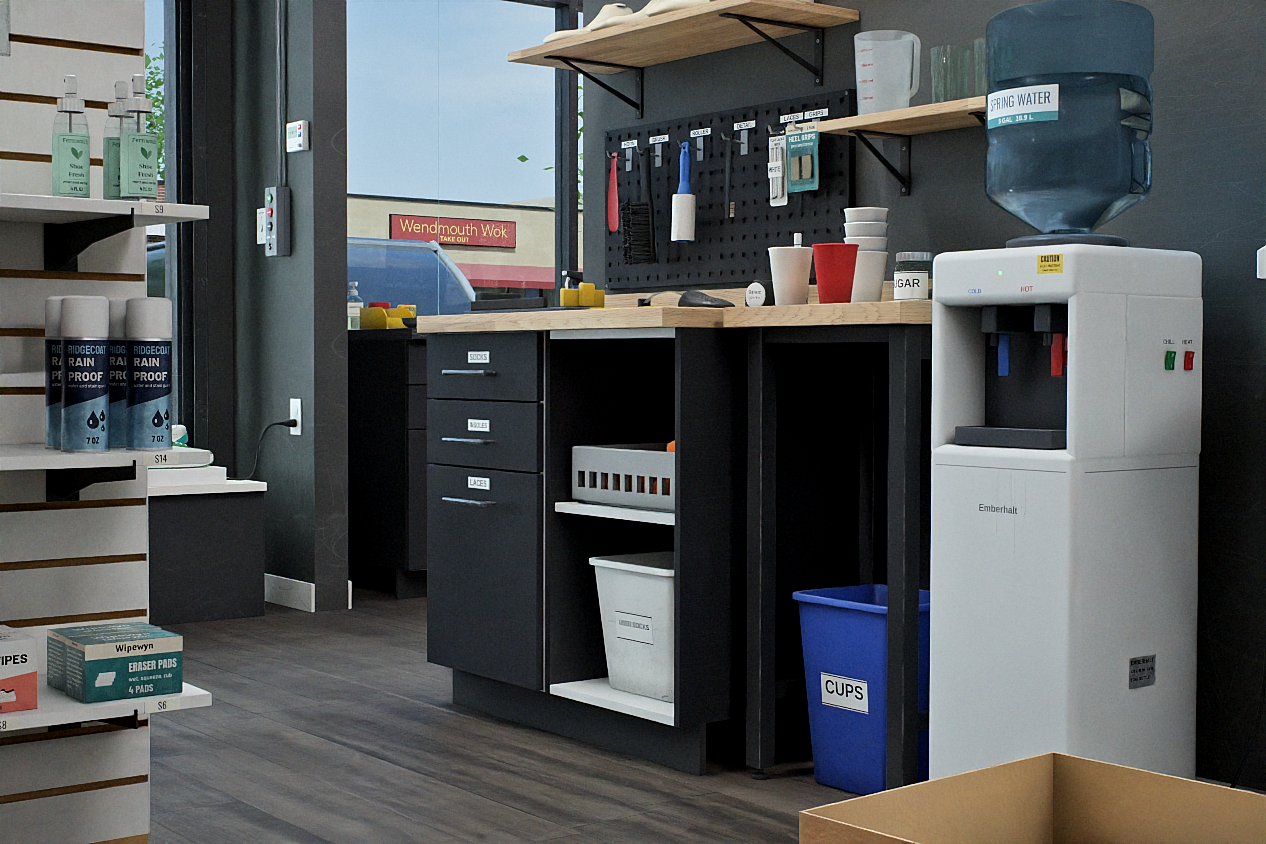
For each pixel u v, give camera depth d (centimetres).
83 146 216.6
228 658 468.2
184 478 530.5
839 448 356.1
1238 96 290.0
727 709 339.6
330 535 558.4
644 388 379.7
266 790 323.6
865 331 308.3
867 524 349.6
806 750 358.2
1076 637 270.5
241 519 541.4
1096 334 271.0
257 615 545.6
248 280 589.8
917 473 302.3
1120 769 98.4
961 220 338.3
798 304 328.6
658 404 382.2
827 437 354.0
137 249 236.9
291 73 561.9
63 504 233.0
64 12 230.0
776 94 379.6
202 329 578.3
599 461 356.6
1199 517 297.3
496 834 293.7
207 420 580.3
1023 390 291.1
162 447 217.2
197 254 576.5
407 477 579.4
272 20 572.0
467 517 387.2
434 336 397.0
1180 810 95.5
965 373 294.6
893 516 302.7
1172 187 300.4
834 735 324.8
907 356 300.0
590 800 316.7
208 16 592.0
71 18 230.6
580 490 362.1
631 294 416.6
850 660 319.7
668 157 406.4
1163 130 301.6
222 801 315.5
